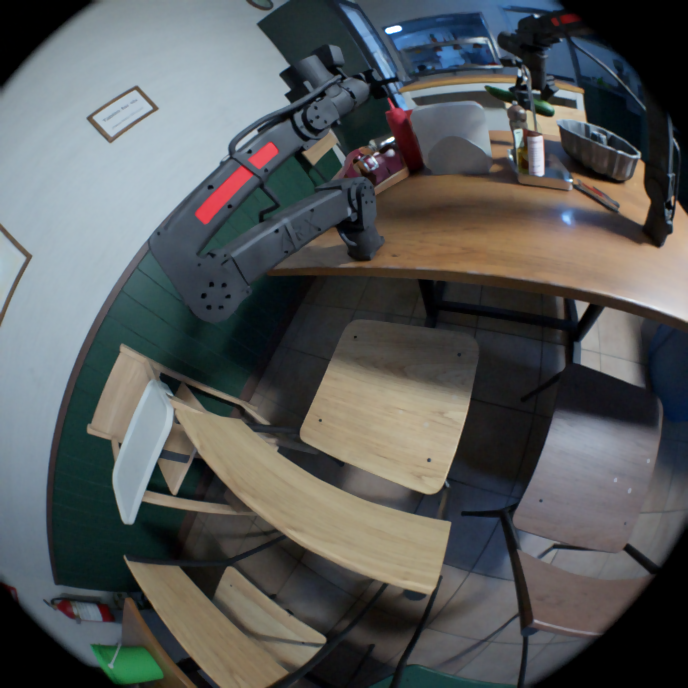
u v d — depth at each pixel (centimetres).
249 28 56.8
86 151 40.2
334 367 67.8
